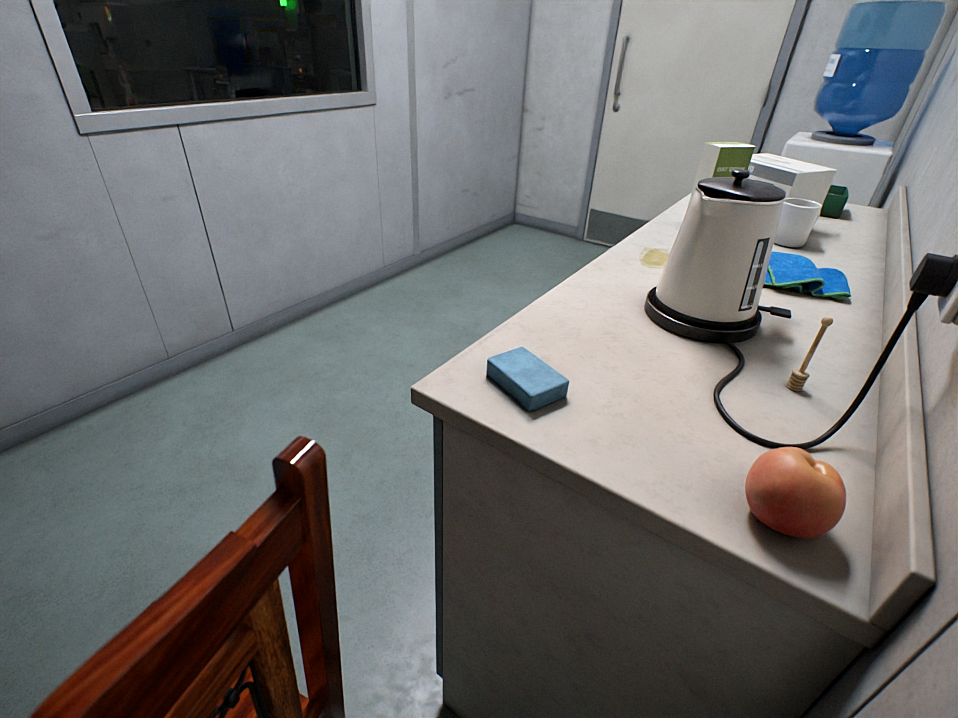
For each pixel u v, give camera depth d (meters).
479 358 0.706
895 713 0.334
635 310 0.846
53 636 1.202
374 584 1.336
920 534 0.384
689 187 3.089
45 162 1.549
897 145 2.250
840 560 0.441
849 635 0.409
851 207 1.433
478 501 0.678
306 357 2.267
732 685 0.529
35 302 1.653
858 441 0.576
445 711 1.088
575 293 0.897
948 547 0.358
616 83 3.038
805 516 0.424
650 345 0.748
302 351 2.309
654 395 0.642
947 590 0.336
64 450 1.731
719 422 0.599
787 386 0.663
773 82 2.614
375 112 2.517
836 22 2.407
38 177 1.548
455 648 0.935
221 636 0.329
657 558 0.518
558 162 3.582
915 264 0.854
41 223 1.594
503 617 0.772
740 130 2.802
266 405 1.967
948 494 0.391
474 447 0.631
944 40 2.163
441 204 3.202
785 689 0.487
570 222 3.725
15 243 1.559
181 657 0.294
